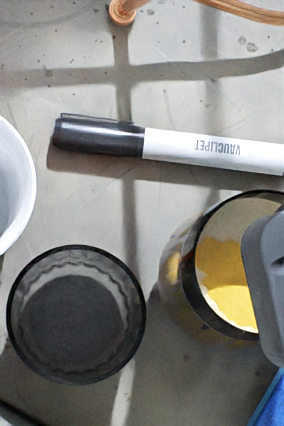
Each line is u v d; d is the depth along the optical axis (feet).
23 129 2.261
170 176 2.268
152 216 2.258
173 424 2.220
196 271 1.898
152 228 2.256
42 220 2.245
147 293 2.242
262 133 2.287
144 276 2.245
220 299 1.899
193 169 2.272
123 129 2.217
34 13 2.285
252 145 2.232
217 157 2.224
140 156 2.229
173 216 2.260
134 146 2.213
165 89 2.285
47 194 2.251
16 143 1.914
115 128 2.216
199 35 2.299
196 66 2.293
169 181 2.267
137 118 2.276
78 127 2.209
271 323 1.168
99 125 2.216
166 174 2.268
